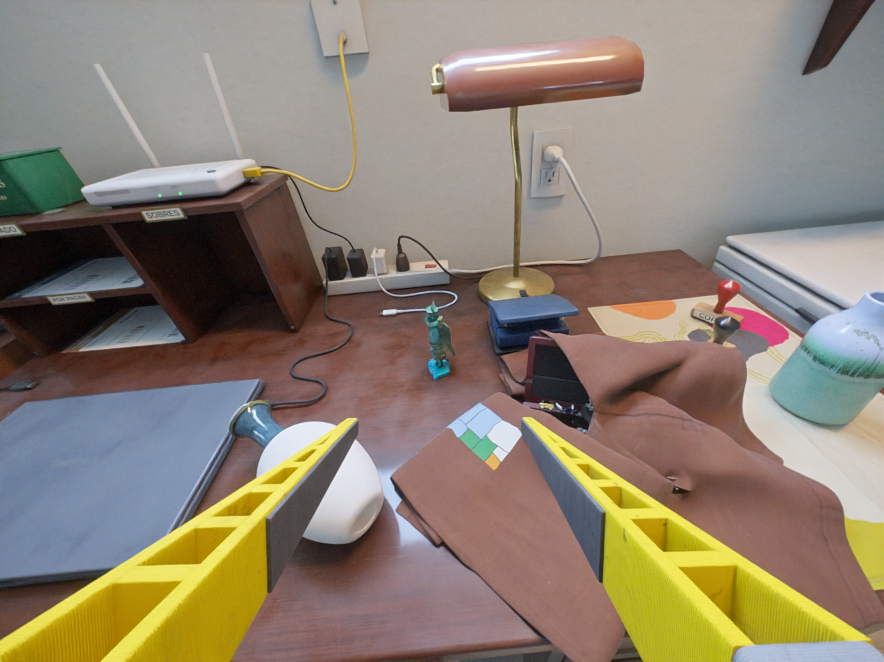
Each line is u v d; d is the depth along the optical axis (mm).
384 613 262
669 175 651
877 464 322
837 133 624
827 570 257
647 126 598
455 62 356
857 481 311
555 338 373
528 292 592
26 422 433
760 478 286
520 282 606
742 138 619
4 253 542
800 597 52
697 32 524
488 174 630
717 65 551
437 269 665
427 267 672
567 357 353
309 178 616
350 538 273
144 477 354
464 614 258
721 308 492
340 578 283
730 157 638
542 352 390
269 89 535
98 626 52
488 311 587
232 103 543
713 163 642
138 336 610
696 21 516
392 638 250
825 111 601
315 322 604
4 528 322
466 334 539
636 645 65
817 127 616
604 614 239
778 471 291
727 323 404
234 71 519
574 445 318
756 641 56
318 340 559
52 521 324
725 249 660
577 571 261
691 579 59
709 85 567
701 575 59
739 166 648
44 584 298
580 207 677
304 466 99
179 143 571
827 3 513
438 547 296
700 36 527
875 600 244
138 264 493
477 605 262
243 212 458
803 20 523
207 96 535
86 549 300
